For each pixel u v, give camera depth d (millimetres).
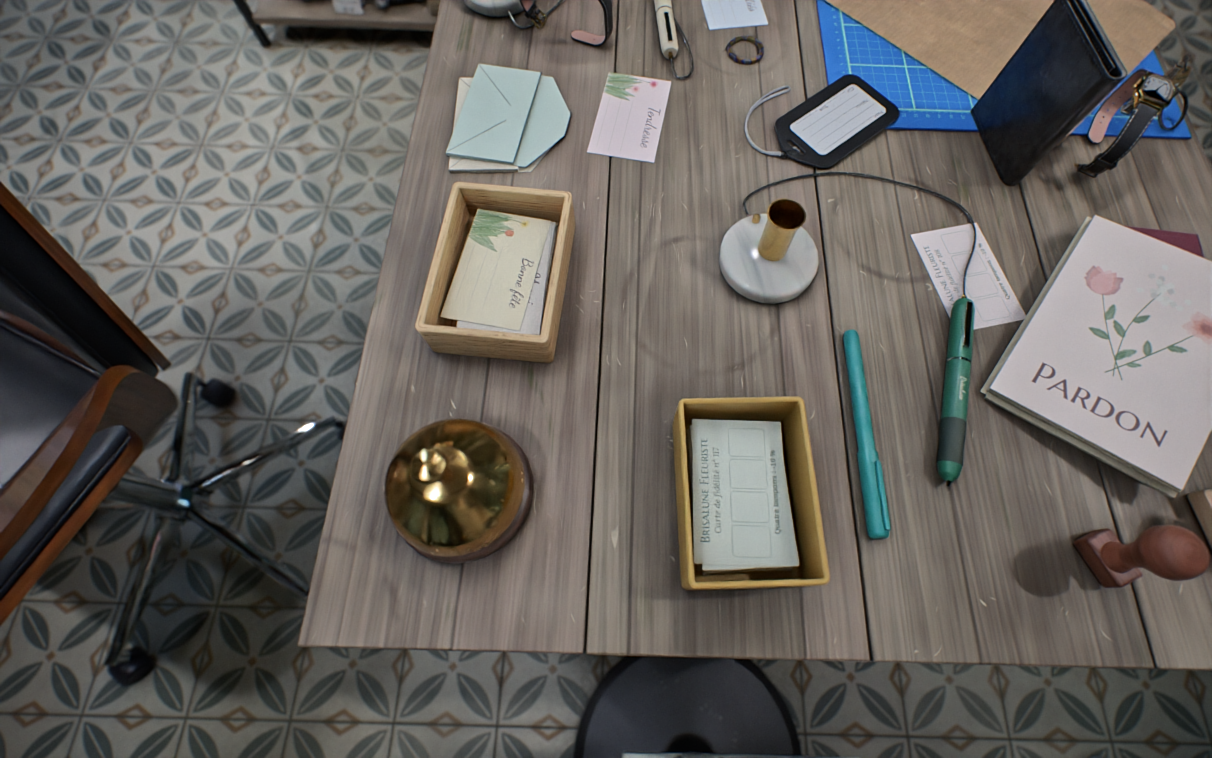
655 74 494
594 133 467
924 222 441
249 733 1090
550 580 339
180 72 1717
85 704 1102
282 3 1693
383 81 1719
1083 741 1111
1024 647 330
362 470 361
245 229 1513
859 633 332
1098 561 336
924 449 373
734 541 326
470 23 513
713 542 325
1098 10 530
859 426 369
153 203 1539
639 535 350
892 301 414
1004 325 409
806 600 338
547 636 328
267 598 1179
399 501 309
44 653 1134
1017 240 436
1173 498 365
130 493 969
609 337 399
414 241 426
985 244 434
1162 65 510
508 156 448
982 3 530
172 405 701
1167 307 383
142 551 1208
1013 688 1143
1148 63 507
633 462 367
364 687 1122
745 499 335
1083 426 361
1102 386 369
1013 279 423
